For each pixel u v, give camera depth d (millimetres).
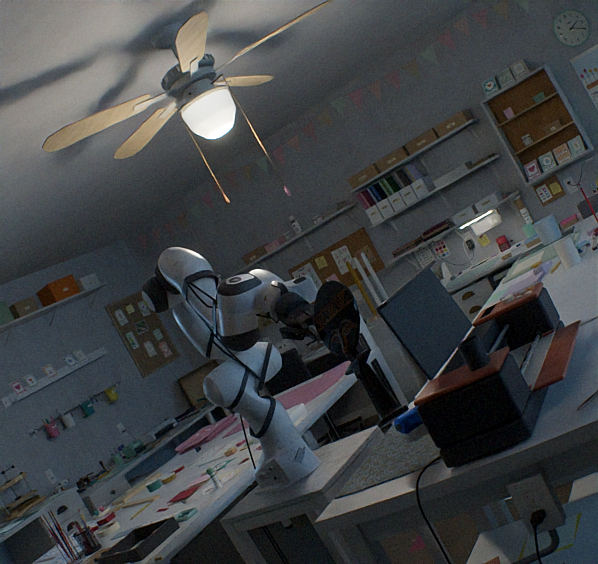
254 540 4666
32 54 2323
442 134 5235
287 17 3425
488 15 5061
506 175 5324
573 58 4869
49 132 3145
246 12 3079
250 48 2761
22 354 5537
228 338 1835
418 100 5471
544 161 5056
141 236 6929
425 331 1525
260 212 6313
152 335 6802
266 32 3485
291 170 6086
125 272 6882
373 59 5304
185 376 6800
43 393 5544
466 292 5089
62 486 5150
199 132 2795
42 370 5633
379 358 4224
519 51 5035
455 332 1627
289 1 3219
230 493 2687
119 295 6691
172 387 6731
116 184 4784
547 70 4817
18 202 3864
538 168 5060
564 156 4949
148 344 6707
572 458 1222
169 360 6834
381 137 5677
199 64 2737
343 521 1432
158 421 6406
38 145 3218
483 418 1277
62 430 5537
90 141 3615
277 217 6254
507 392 1247
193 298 1964
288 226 6230
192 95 2768
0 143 2910
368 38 4622
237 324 1816
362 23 4200
